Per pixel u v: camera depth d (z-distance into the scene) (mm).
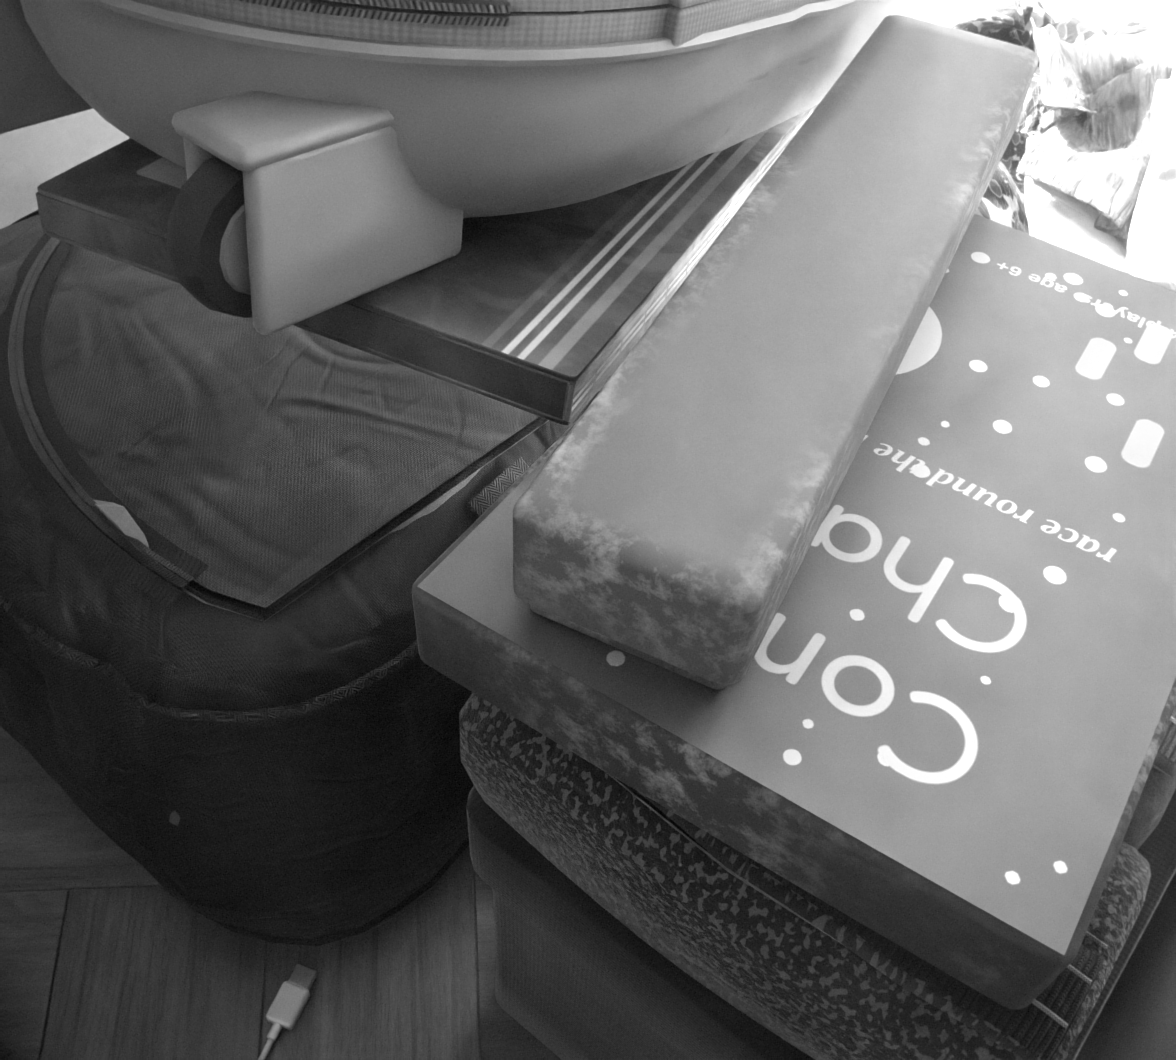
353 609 461
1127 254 979
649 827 370
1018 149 1102
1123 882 342
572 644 325
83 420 496
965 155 420
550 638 326
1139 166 990
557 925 452
